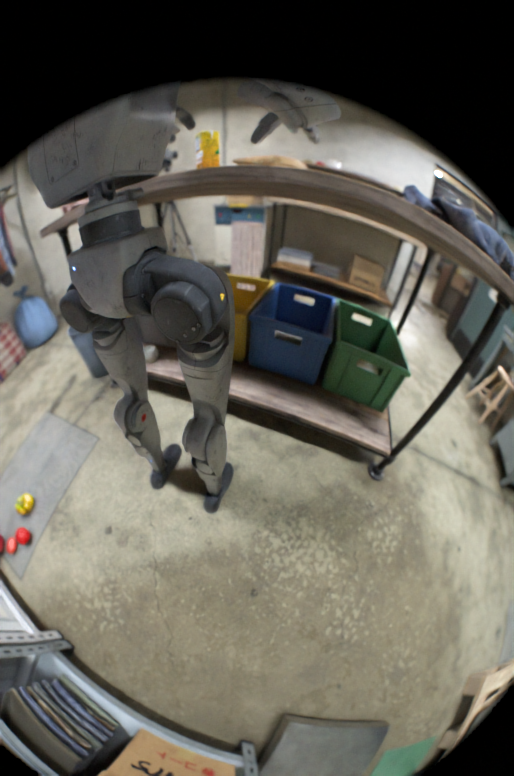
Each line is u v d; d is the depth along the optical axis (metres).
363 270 1.539
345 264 1.897
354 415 0.833
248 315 0.787
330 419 0.817
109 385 1.153
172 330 0.274
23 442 0.958
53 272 1.507
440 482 0.845
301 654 0.547
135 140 0.076
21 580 0.604
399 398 1.136
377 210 0.245
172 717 0.427
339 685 0.473
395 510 0.787
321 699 0.453
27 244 1.032
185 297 0.220
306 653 0.547
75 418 1.033
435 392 1.208
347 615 0.601
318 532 0.759
